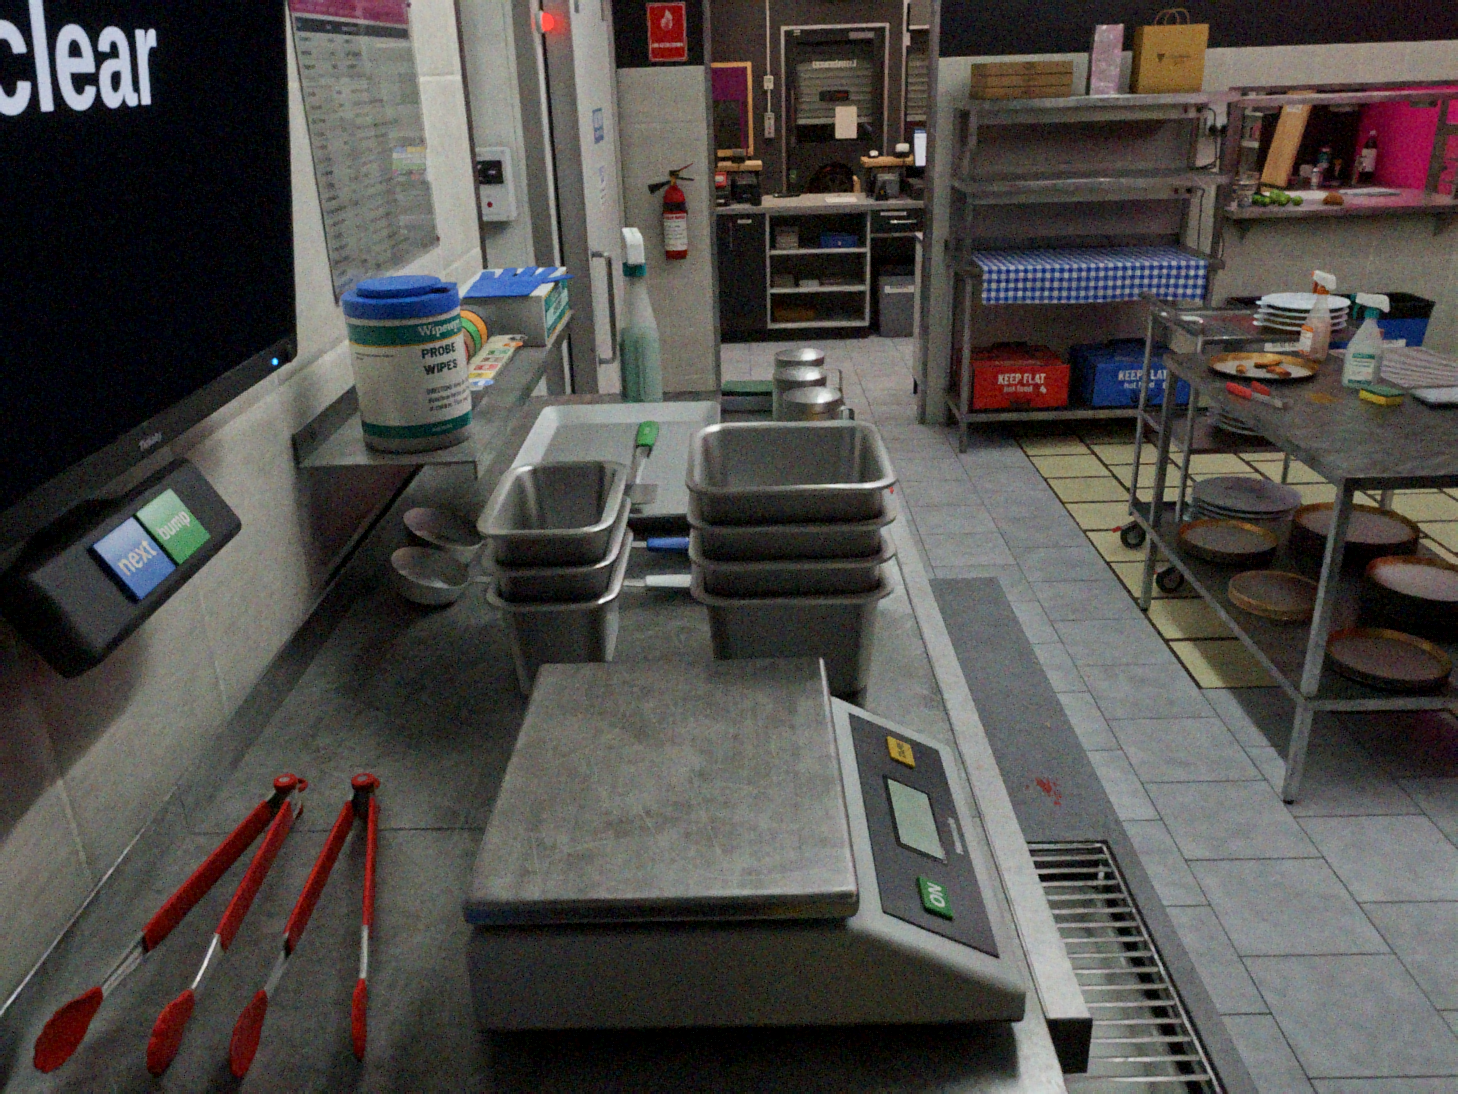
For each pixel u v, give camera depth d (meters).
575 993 0.596
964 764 0.852
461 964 0.675
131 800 0.762
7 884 0.634
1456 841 2.813
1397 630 3.155
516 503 0.986
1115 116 5.220
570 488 1.025
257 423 0.975
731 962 0.588
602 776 0.665
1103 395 5.574
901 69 11.499
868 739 0.760
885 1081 0.589
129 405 0.640
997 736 1.656
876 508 0.879
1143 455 5.570
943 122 5.584
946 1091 0.582
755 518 0.874
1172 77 5.178
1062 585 4.237
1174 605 4.057
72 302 0.572
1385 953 2.477
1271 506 4.094
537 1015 0.602
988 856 0.752
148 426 0.667
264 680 0.930
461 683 0.987
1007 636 1.940
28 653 0.658
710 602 0.892
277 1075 0.604
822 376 1.520
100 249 0.593
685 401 1.794
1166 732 3.303
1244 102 5.532
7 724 0.638
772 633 0.912
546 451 1.577
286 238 0.847
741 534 0.878
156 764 0.796
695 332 5.985
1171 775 3.106
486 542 1.221
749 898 0.567
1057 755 1.606
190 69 0.671
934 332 5.976
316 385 1.112
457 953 0.684
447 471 1.514
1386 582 3.265
